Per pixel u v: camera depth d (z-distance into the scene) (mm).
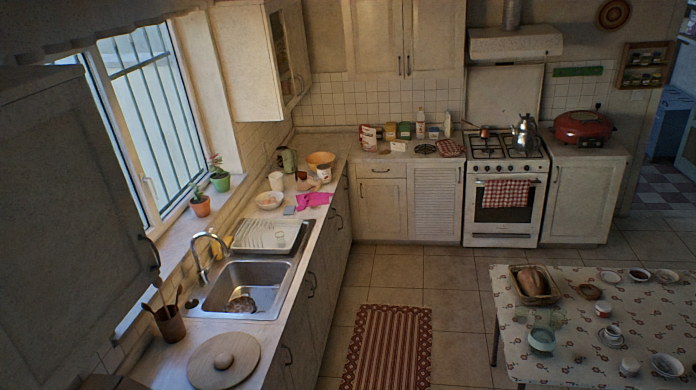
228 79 2690
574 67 3459
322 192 3035
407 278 3546
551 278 2231
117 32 1724
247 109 2773
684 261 3485
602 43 3366
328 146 3738
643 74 3404
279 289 2245
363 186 3613
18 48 1363
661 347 1918
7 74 1097
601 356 1899
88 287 1194
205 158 2898
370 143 3524
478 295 3320
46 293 1066
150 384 1770
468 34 3318
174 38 2521
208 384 1728
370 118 3909
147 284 1438
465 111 3724
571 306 2157
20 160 999
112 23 1688
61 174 1107
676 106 4646
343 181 3474
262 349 1877
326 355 2941
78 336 1170
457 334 3011
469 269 3585
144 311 1903
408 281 3514
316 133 4023
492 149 3432
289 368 2129
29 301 1022
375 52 3296
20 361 1002
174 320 1898
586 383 1794
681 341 1939
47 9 1395
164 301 1938
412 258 3764
